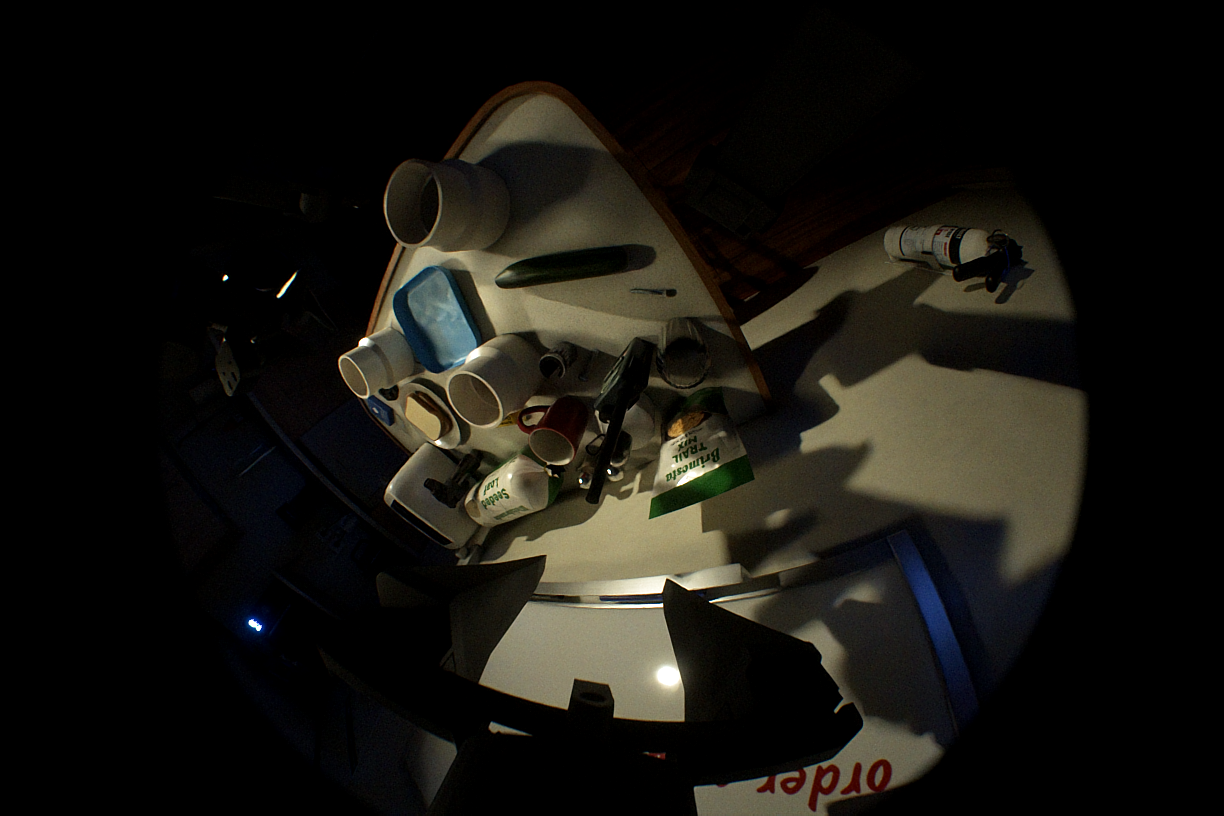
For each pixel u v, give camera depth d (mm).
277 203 123
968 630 62
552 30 350
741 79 414
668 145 620
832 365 355
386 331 395
